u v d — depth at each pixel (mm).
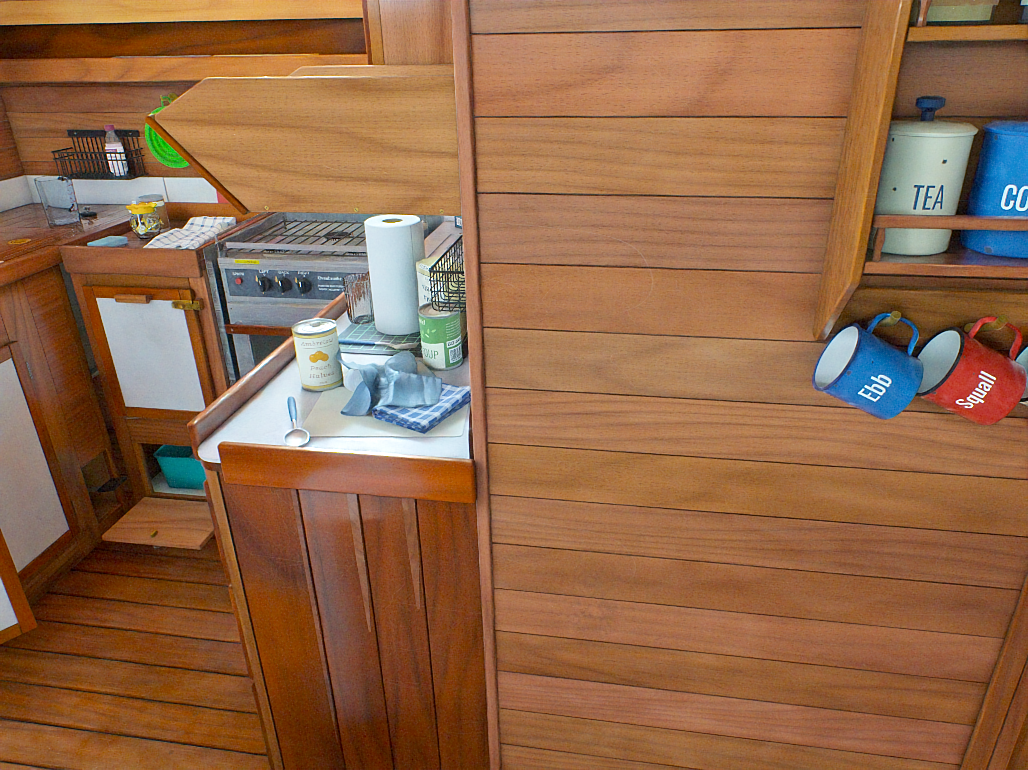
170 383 2372
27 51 2578
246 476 1155
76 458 2380
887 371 844
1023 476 973
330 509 1188
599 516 1108
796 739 1233
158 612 2202
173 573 2360
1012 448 960
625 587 1156
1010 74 786
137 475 2579
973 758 1176
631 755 1312
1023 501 988
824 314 876
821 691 1181
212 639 2105
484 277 977
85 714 1877
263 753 1770
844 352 921
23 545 2172
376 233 1533
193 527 2419
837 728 1208
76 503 2391
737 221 895
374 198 960
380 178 947
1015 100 795
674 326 963
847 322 909
